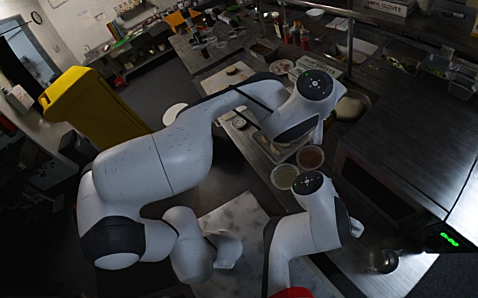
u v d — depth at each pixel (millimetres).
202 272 314
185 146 259
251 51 1560
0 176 1229
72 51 3535
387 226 450
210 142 296
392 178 376
